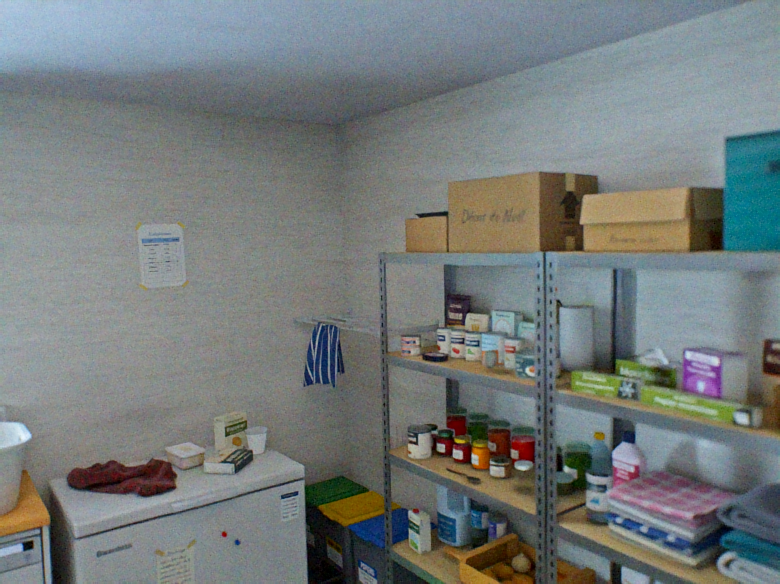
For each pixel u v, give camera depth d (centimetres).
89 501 253.0
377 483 357.2
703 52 197.5
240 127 329.2
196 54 223.7
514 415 270.6
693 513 174.6
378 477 356.0
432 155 301.6
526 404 264.8
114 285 297.3
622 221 183.3
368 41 213.4
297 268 352.6
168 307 312.4
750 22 186.2
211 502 258.9
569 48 226.8
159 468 273.5
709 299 201.0
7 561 227.0
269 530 279.2
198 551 260.8
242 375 336.8
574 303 242.1
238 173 329.8
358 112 329.4
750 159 153.4
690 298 205.9
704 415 166.7
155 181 305.7
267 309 343.3
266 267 341.7
